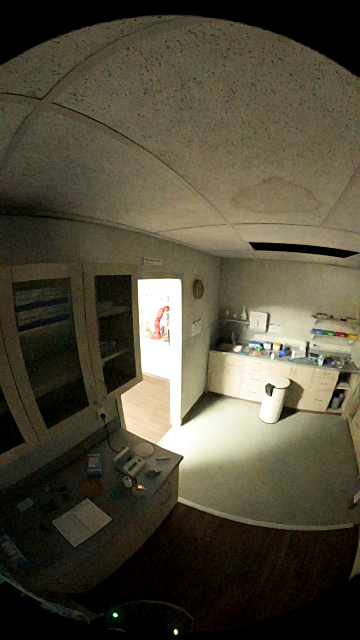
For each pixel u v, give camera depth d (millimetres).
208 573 562
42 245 800
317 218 729
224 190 640
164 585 450
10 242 643
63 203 664
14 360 495
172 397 2513
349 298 2279
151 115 237
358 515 513
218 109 208
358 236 759
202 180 570
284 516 999
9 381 476
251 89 128
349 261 1664
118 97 167
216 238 1631
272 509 1131
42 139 232
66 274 643
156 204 826
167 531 1057
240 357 2948
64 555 327
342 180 323
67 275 648
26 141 212
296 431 2188
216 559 707
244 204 766
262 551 680
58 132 229
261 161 388
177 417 2553
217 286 3300
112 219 1017
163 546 888
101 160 403
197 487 1579
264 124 225
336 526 571
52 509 595
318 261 2256
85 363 770
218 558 715
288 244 1518
